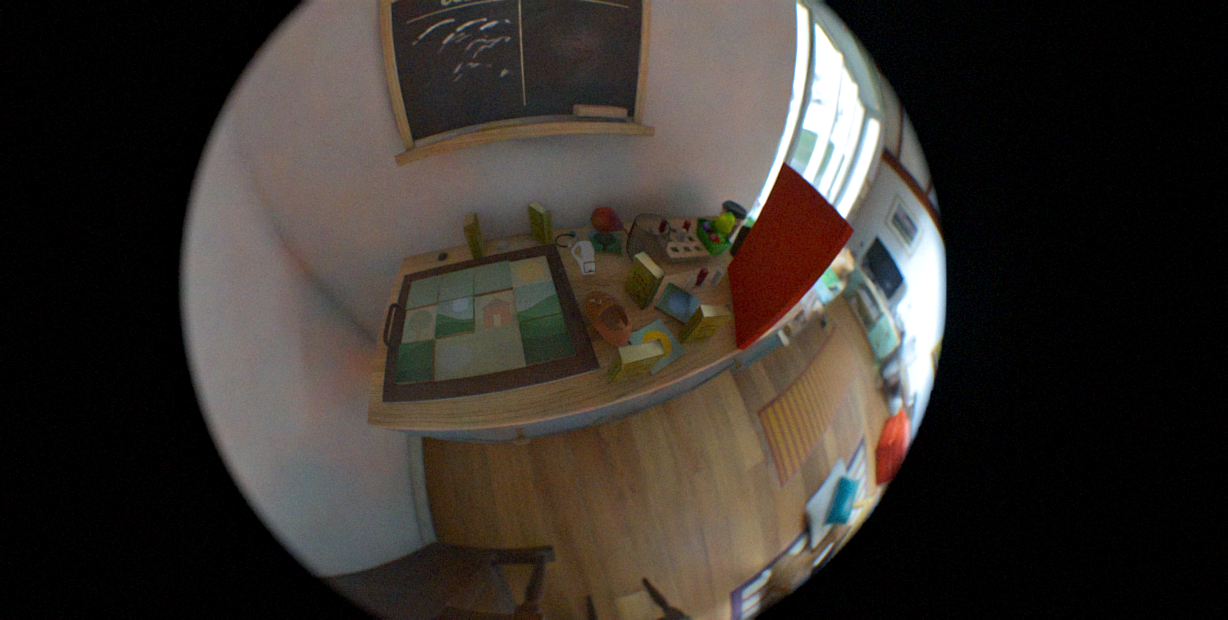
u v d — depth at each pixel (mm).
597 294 395
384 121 267
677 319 386
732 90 318
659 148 449
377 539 216
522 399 307
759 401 912
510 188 467
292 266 348
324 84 131
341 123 220
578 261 492
